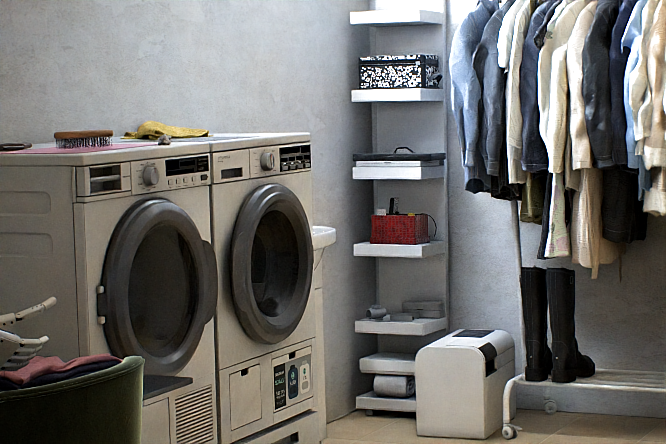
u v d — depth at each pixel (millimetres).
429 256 6735
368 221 6860
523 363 6361
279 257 4889
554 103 5893
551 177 5993
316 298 5666
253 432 4664
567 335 6126
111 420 3073
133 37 5227
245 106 5894
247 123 5909
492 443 6101
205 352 4415
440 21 6622
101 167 3989
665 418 6436
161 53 5379
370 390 6900
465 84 6066
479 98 6076
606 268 6490
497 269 6691
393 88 6537
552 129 5900
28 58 4731
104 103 5084
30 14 4737
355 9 6718
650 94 5751
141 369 3187
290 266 4872
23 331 4000
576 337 6571
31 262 3970
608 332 6511
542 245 5995
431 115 6693
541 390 6656
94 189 4014
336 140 6573
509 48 6011
